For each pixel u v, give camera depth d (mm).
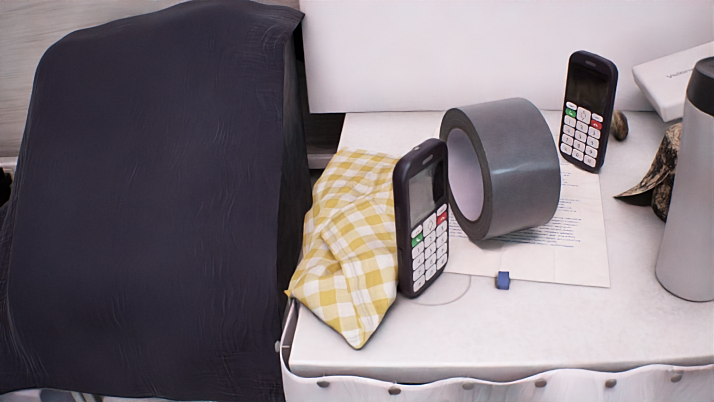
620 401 414
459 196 546
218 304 563
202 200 589
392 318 457
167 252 578
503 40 701
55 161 619
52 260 588
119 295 575
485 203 478
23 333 594
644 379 409
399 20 702
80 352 603
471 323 447
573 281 474
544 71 714
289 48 698
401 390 413
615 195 568
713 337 408
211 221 582
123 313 577
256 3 687
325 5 700
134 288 573
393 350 430
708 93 364
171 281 570
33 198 610
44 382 610
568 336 427
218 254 572
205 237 579
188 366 570
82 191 605
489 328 441
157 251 579
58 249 591
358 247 492
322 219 570
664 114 582
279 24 641
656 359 401
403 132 708
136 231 587
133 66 637
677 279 441
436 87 736
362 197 573
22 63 806
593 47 694
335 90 749
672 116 581
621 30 680
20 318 591
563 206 562
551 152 468
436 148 429
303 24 713
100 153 615
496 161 459
